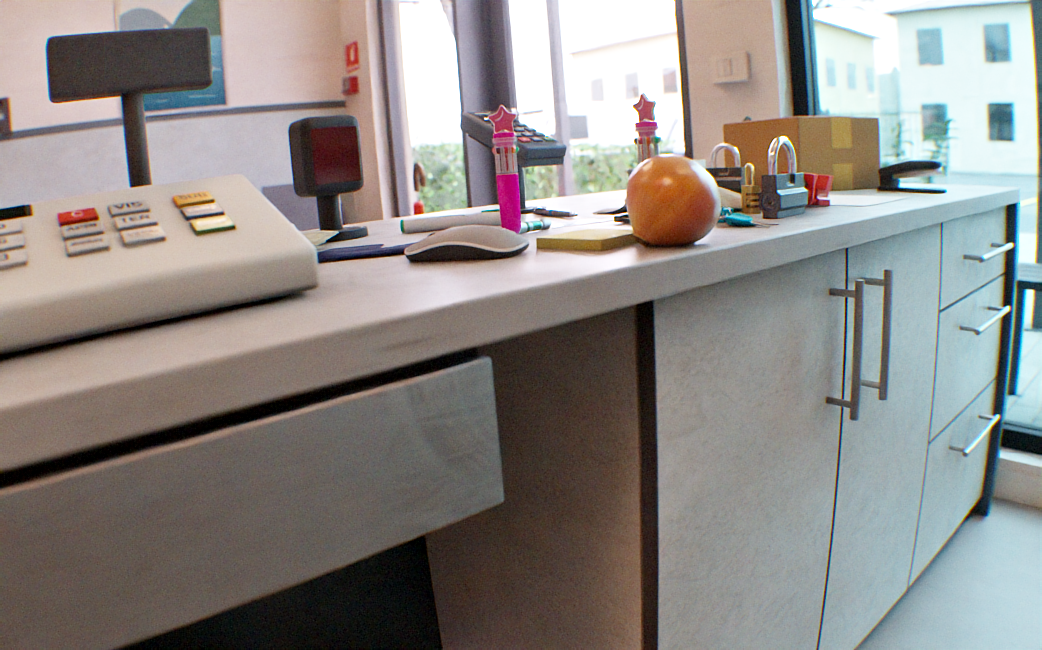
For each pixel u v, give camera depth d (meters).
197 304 0.437
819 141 1.230
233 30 3.161
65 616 0.294
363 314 0.410
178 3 2.959
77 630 0.298
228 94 3.193
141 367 0.324
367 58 3.351
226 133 3.230
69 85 0.548
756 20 1.754
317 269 0.490
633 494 0.624
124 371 0.319
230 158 3.263
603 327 0.612
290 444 0.365
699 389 0.621
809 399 0.759
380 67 3.383
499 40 2.813
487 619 0.883
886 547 1.013
